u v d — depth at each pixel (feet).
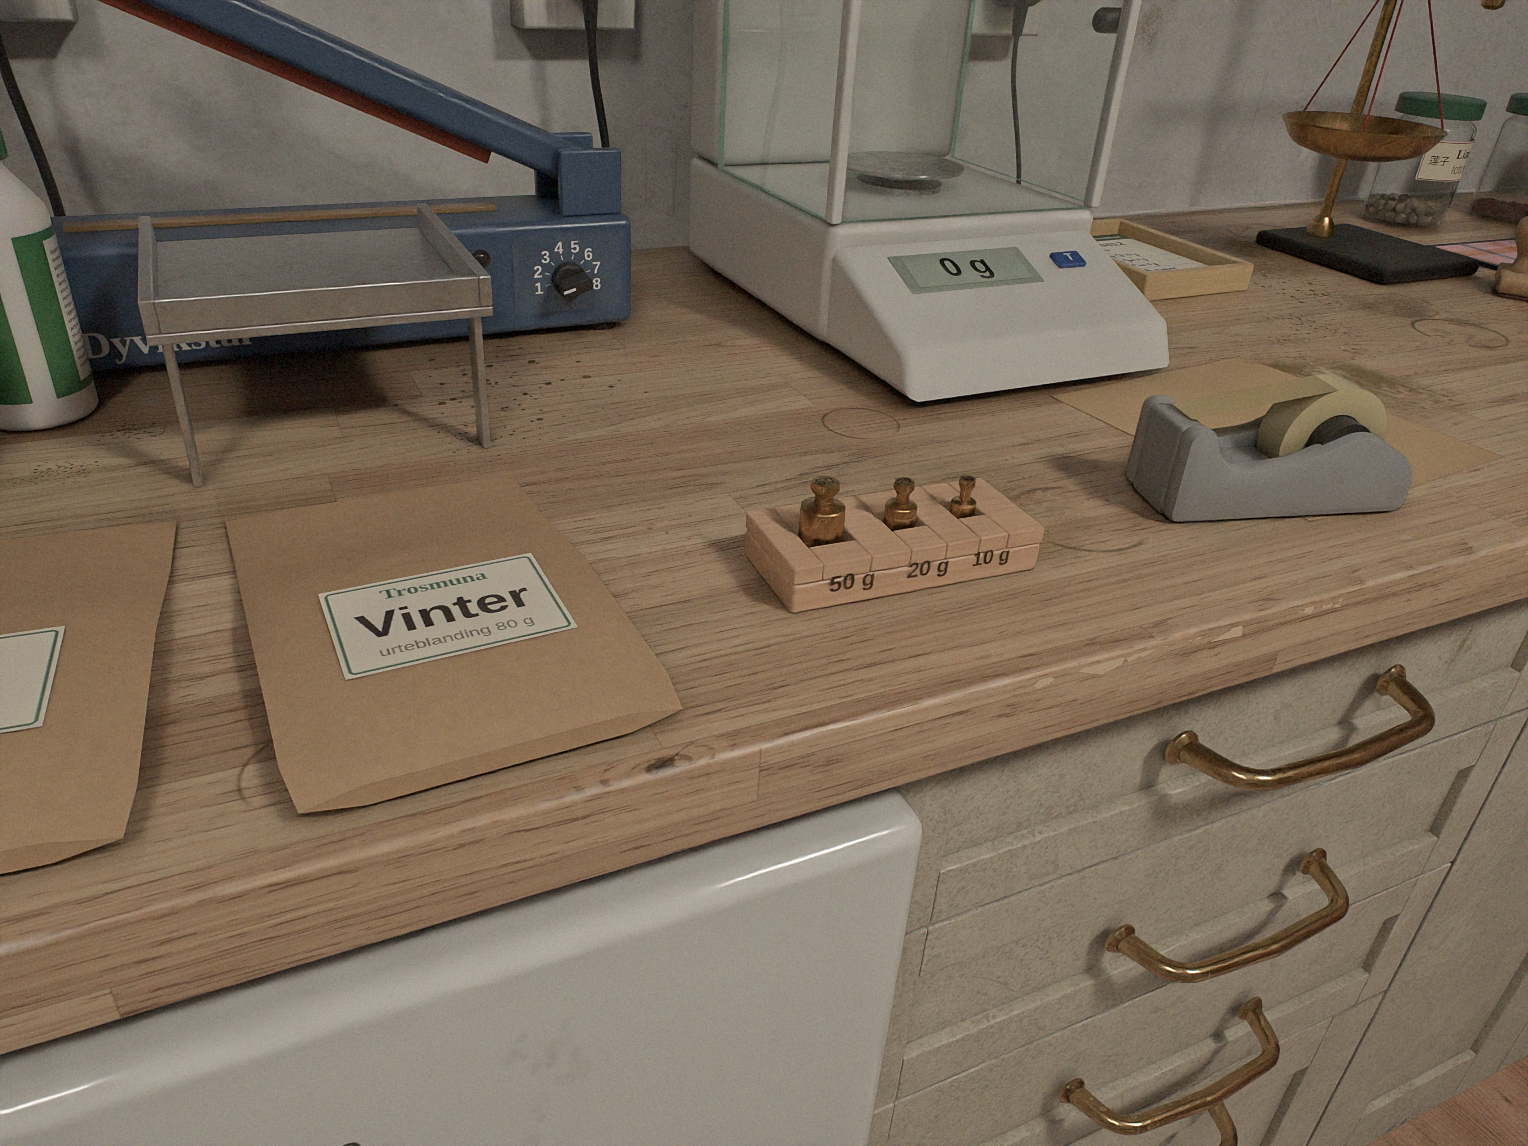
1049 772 1.780
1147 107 3.543
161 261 1.853
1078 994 2.146
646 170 2.940
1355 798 2.255
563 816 1.153
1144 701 1.516
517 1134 1.381
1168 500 1.738
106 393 1.985
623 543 1.609
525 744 1.158
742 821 1.278
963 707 1.352
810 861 1.386
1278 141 3.853
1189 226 3.611
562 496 1.728
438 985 1.204
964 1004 2.025
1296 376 2.386
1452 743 2.329
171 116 2.427
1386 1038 3.085
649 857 1.240
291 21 1.941
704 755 1.212
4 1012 0.978
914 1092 2.065
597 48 2.739
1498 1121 4.166
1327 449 1.731
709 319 2.524
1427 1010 3.206
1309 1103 3.071
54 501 1.631
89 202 2.439
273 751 1.182
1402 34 3.860
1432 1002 3.190
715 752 1.218
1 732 1.081
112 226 2.011
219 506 1.644
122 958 1.004
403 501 1.669
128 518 1.599
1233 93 3.665
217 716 1.227
